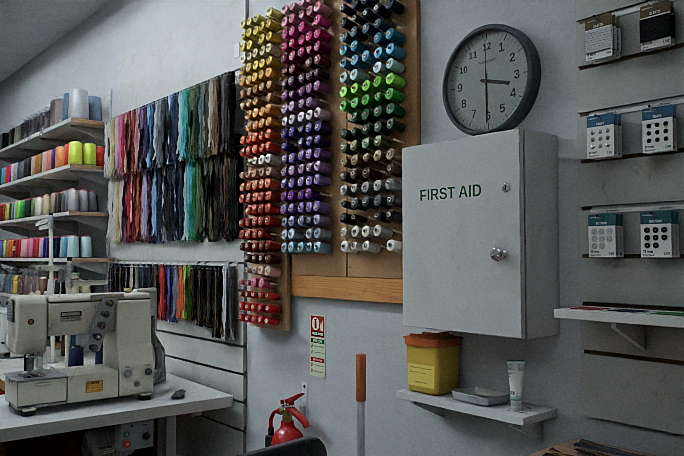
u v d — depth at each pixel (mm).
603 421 1453
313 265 2212
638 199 1390
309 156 2144
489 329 1504
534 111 1607
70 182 3955
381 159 1904
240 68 2609
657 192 1360
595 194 1463
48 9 3807
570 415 1513
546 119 1581
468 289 1552
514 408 1516
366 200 1934
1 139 4441
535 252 1482
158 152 2974
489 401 1550
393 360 1943
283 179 2258
